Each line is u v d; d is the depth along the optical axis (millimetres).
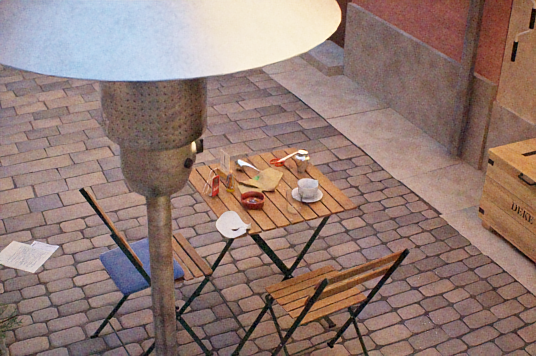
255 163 3774
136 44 1352
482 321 3912
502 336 3819
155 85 1627
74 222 4588
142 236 4492
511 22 4715
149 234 1937
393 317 3929
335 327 3862
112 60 1333
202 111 1742
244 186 3565
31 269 4179
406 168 5252
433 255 4411
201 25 1395
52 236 4459
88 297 4008
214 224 4613
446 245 4492
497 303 4046
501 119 4952
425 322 3903
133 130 1682
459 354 3700
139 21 1380
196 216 4681
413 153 5438
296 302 3276
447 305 4029
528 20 4578
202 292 4070
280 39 1440
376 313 3956
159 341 2103
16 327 3783
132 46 1350
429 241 4523
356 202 4864
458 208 4833
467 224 4682
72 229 4528
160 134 1685
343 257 4361
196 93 1695
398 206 4843
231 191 3541
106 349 3679
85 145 5423
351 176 5153
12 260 4246
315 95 6225
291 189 3577
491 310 3994
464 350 3734
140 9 1394
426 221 4699
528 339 3798
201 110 1735
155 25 1377
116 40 1356
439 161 5348
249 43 1403
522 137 4806
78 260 4269
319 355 3681
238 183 3571
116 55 1338
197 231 4551
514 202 4350
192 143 1838
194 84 1678
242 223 3315
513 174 4312
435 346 3757
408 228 4629
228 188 3540
